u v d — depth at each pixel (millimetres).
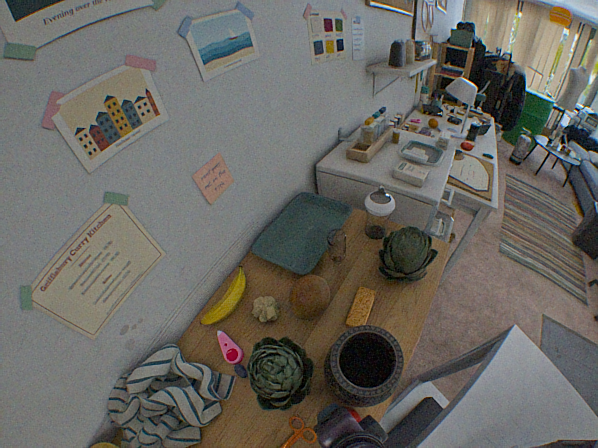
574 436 259
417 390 1007
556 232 1566
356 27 476
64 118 140
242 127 392
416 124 1249
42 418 202
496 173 923
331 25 400
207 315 468
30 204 147
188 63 233
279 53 351
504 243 1566
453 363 686
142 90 205
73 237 215
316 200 642
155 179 297
